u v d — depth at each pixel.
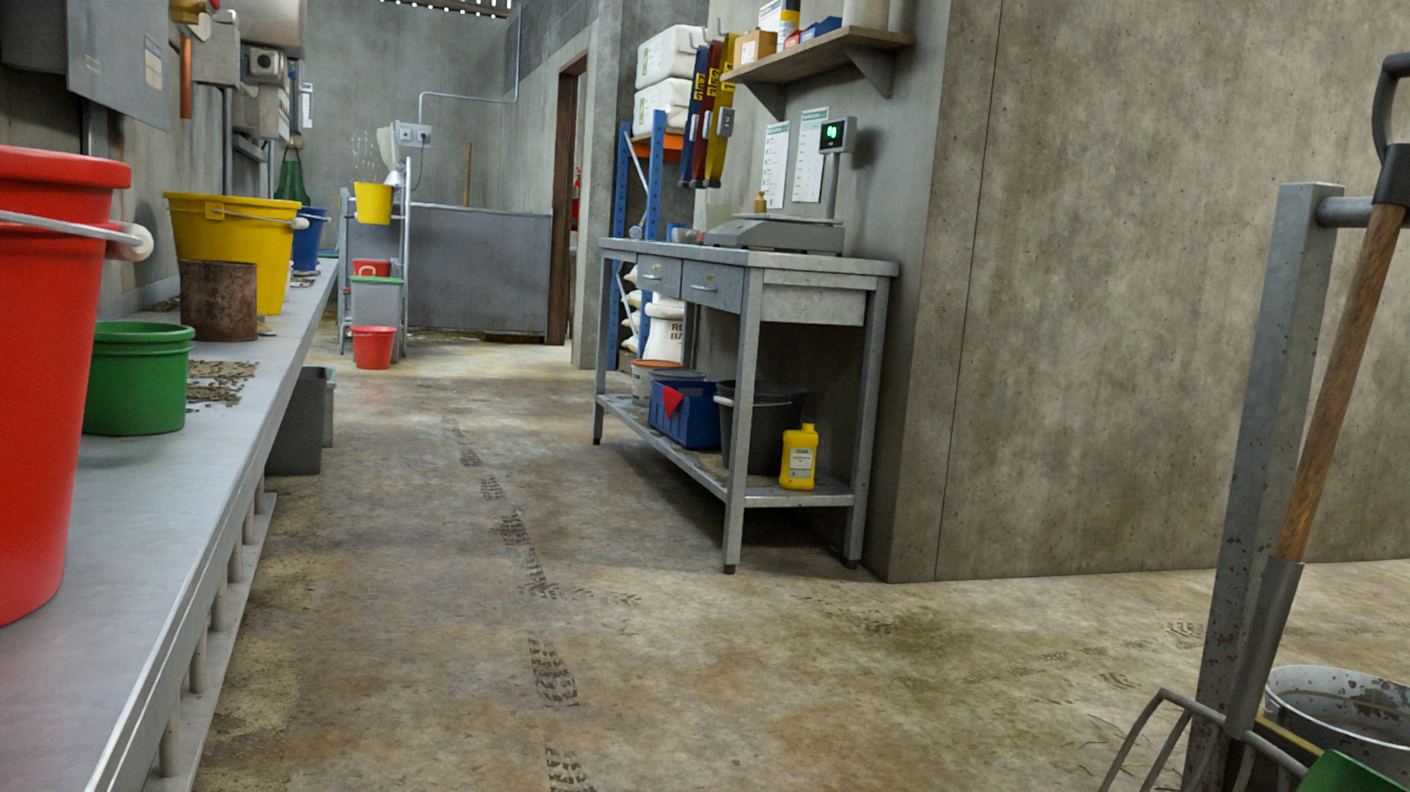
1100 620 2.595
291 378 1.285
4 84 1.060
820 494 2.793
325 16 9.684
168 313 1.714
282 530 2.796
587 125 6.494
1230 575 1.493
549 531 2.990
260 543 2.533
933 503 2.751
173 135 2.021
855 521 2.823
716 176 3.813
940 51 2.543
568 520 3.120
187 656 0.510
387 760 1.658
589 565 2.712
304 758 1.645
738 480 2.679
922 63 2.624
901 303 2.702
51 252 0.417
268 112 2.226
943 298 2.646
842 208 3.043
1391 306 3.201
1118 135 2.739
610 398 4.137
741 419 2.650
